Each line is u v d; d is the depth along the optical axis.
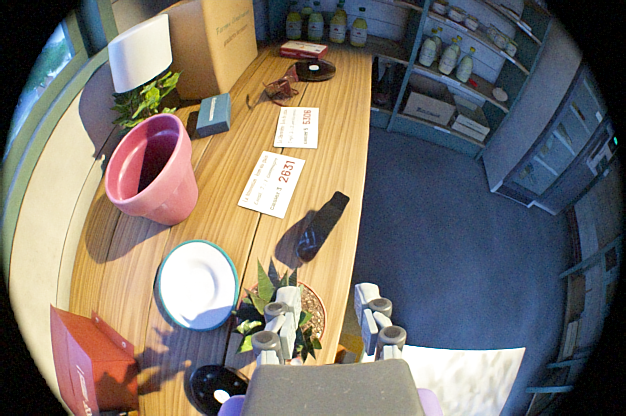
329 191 0.360
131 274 0.291
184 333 0.264
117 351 0.207
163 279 0.280
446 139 1.521
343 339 0.547
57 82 0.132
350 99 0.452
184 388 0.224
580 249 1.004
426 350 0.326
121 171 0.261
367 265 1.218
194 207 0.344
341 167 0.379
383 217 1.332
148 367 0.228
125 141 0.253
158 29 0.210
